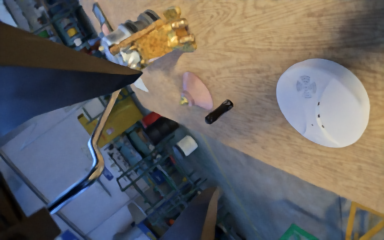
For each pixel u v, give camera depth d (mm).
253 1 236
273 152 400
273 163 424
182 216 111
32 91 76
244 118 413
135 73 114
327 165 296
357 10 154
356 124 191
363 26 157
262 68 294
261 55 280
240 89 367
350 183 275
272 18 231
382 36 148
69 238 6769
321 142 242
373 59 166
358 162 244
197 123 641
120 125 6602
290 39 229
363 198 267
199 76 456
